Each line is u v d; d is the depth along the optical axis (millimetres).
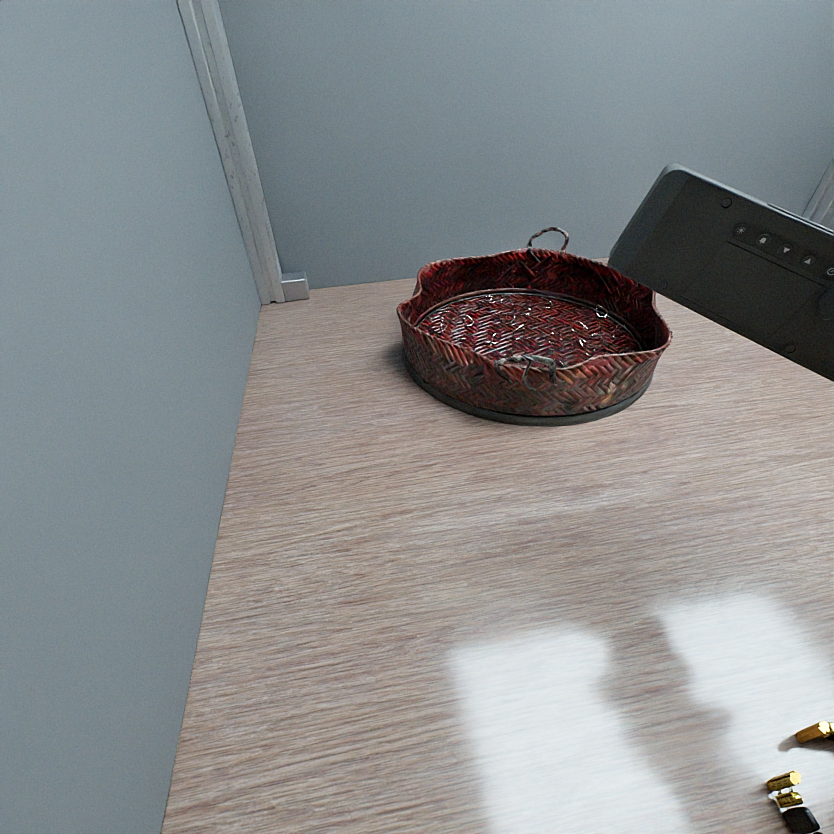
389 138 645
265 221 655
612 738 266
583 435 466
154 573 274
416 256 767
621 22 602
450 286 685
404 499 412
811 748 259
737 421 472
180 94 460
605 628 315
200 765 265
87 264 249
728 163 749
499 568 355
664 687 285
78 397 224
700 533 370
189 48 519
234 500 421
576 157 704
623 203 764
